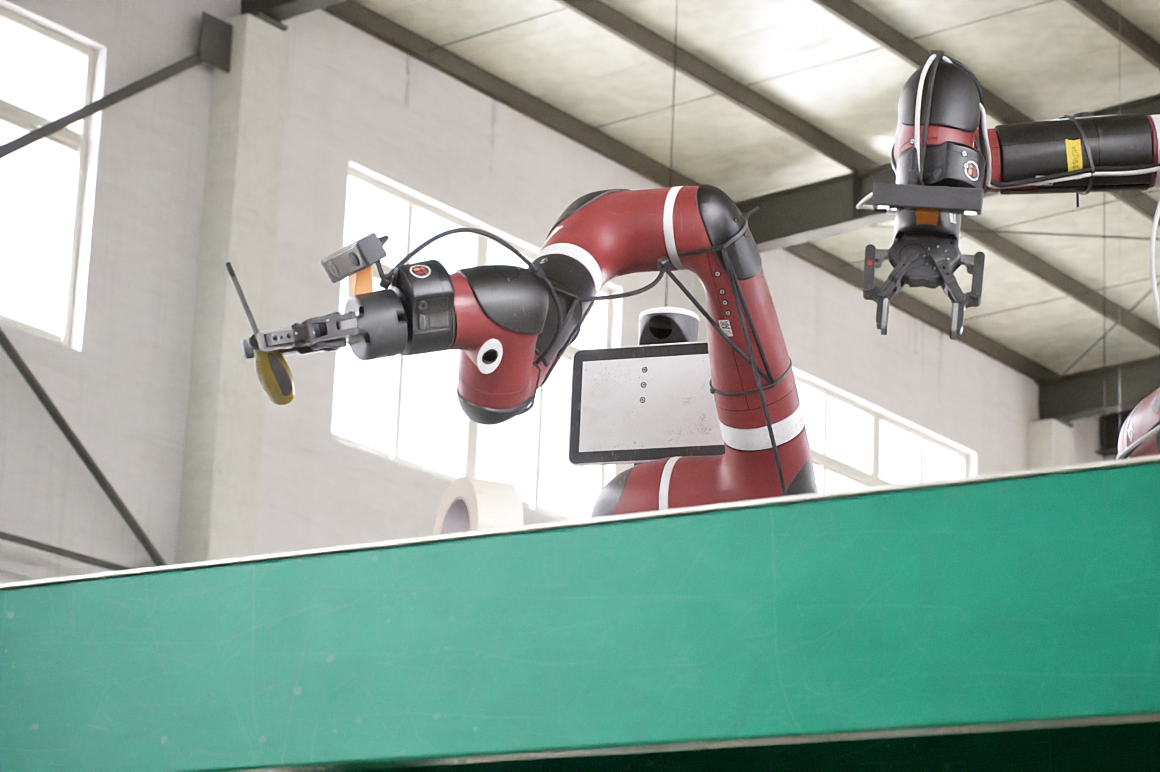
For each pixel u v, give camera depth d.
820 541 2.633
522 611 2.793
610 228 3.955
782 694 2.620
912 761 3.584
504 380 3.640
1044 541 2.514
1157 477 2.470
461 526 3.198
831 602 2.613
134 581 3.069
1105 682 2.455
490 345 3.593
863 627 2.590
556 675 2.756
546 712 2.752
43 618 3.128
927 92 3.711
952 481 2.571
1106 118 3.863
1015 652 2.506
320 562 2.939
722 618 2.671
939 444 29.925
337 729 2.882
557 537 2.790
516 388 3.656
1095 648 2.467
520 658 2.782
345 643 2.900
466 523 3.198
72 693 3.082
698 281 26.453
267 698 2.938
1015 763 3.510
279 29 21.907
